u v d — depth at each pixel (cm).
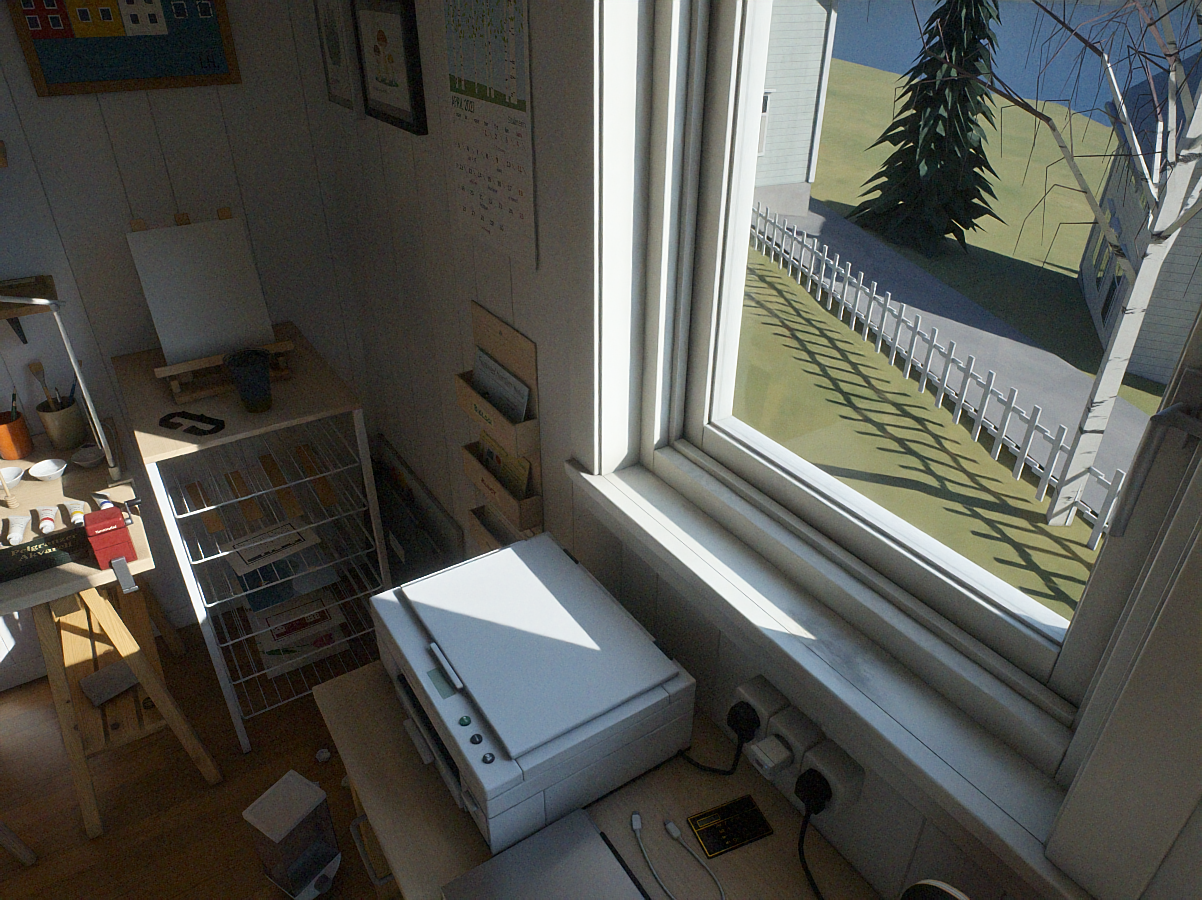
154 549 234.3
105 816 194.3
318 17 185.8
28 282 178.2
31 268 188.3
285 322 223.4
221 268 185.9
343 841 188.8
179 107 190.2
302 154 209.2
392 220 187.4
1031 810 81.7
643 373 129.3
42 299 161.0
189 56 185.5
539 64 115.4
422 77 150.6
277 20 193.2
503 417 150.0
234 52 189.4
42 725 217.4
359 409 183.7
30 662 228.3
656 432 131.9
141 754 209.4
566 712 107.3
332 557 267.8
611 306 120.1
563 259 125.5
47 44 171.1
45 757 208.6
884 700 93.9
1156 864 67.7
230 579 251.8
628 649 117.1
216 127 196.1
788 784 113.9
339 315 233.5
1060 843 75.4
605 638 119.0
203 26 184.4
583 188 112.5
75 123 180.9
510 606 124.9
